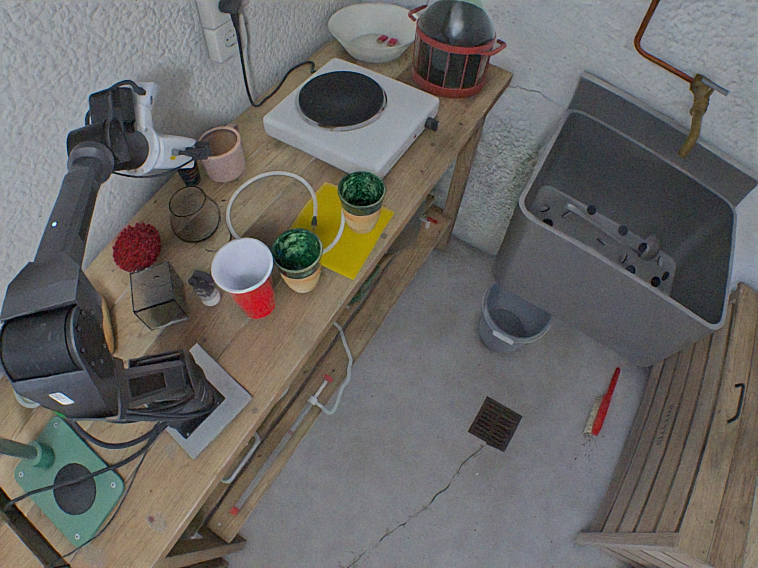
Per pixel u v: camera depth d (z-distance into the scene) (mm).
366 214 792
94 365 322
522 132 1291
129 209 877
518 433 1537
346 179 805
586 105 1048
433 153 968
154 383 488
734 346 1032
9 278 660
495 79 1103
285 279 757
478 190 1608
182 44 762
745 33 704
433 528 1387
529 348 1684
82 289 327
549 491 1440
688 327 836
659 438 1220
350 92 942
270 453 1272
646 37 833
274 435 1296
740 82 771
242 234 862
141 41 673
